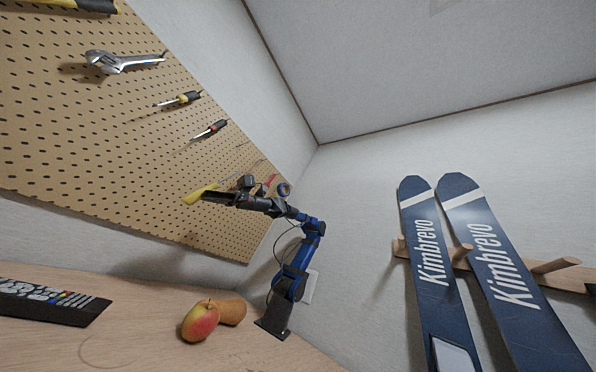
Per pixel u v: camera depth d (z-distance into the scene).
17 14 0.287
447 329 0.295
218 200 0.365
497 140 0.624
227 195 0.381
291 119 1.088
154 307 0.292
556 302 0.291
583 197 0.385
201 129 0.550
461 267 0.373
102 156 0.358
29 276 0.247
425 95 0.875
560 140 0.515
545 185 0.438
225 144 0.625
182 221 0.481
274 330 0.369
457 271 0.382
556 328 0.252
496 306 0.294
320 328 0.415
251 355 0.260
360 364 0.337
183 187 0.490
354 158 1.000
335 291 0.466
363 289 0.439
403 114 0.996
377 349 0.343
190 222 0.499
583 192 0.392
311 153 1.314
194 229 0.507
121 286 0.323
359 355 0.348
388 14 0.674
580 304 0.279
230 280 0.616
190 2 0.567
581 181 0.410
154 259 0.432
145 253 0.418
